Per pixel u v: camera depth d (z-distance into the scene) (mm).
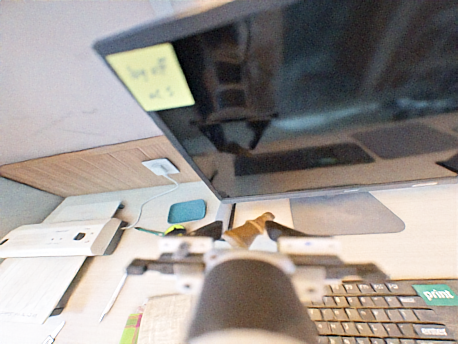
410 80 118
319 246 109
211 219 431
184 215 457
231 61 106
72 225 435
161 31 91
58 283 358
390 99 131
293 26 91
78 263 385
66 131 369
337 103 134
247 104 134
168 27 90
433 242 288
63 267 386
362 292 248
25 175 528
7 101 301
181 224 440
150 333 268
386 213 334
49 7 193
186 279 92
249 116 145
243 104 134
